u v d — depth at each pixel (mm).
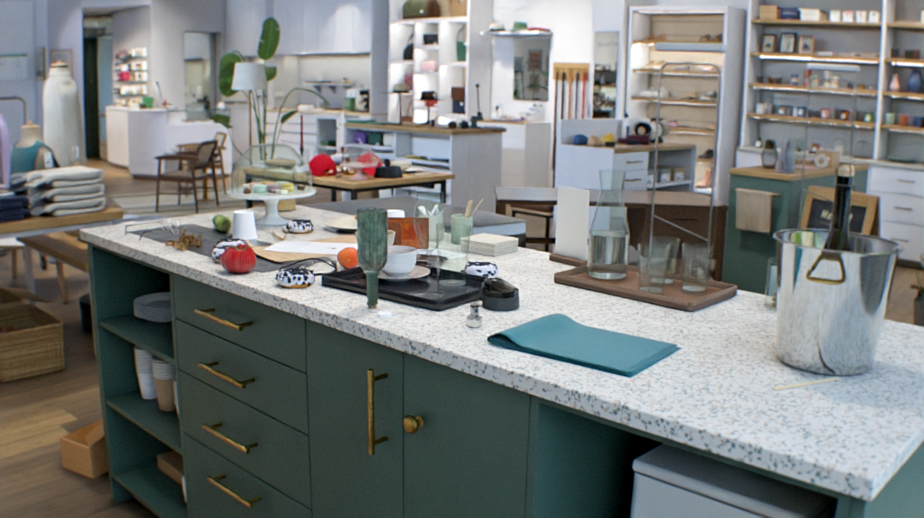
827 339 1336
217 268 2033
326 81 11960
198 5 12718
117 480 2663
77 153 6031
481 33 9823
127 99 12964
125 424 2690
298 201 9638
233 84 8325
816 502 1275
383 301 1768
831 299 1316
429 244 2382
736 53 7841
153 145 11414
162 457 2723
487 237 2314
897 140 7043
